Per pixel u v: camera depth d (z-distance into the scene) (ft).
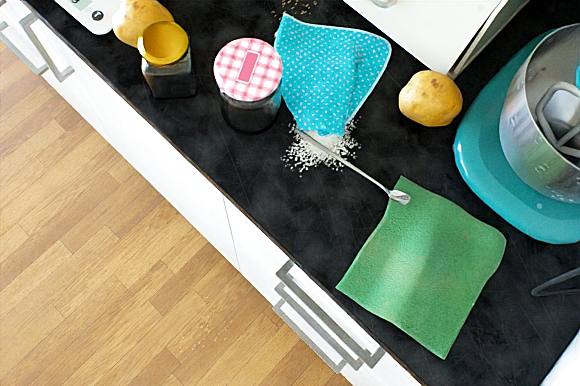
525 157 2.032
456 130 2.534
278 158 2.520
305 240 2.388
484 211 2.451
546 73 2.325
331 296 2.351
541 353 2.243
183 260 5.322
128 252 5.339
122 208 5.493
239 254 4.104
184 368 4.981
